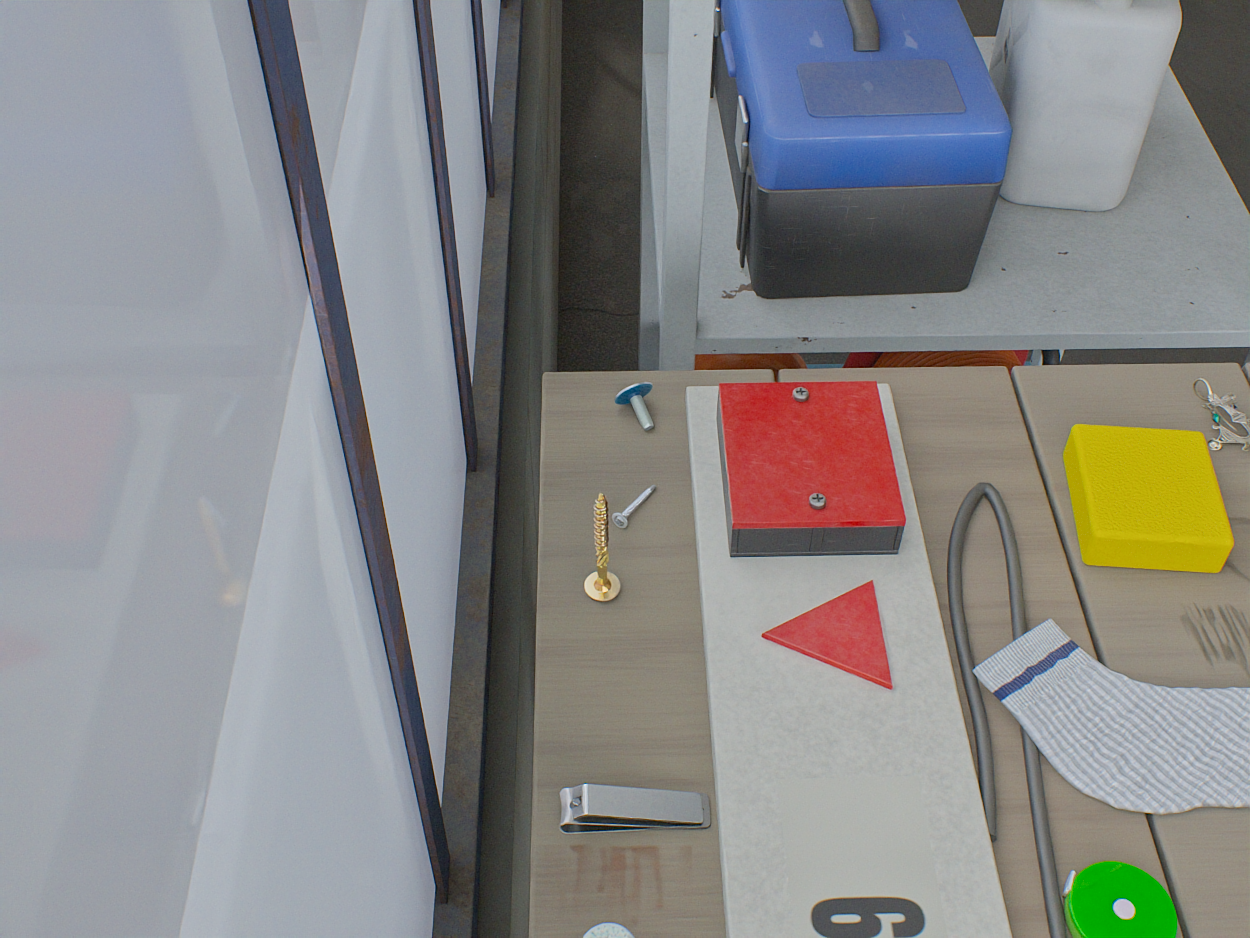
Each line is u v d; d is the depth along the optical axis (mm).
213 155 374
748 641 744
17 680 244
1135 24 1172
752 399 826
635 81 2598
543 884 663
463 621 976
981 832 668
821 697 720
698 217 1100
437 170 868
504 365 1182
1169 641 763
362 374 607
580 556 800
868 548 780
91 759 278
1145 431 832
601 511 730
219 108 381
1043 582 790
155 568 320
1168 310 1226
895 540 776
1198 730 719
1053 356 1452
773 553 781
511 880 875
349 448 540
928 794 682
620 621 769
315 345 506
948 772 691
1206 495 797
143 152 316
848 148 1111
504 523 1076
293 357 469
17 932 242
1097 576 794
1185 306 1230
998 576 793
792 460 792
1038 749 711
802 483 780
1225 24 2759
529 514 1170
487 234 1274
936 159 1124
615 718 726
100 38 289
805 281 1215
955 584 779
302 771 474
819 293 1227
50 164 262
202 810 355
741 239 1234
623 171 2402
